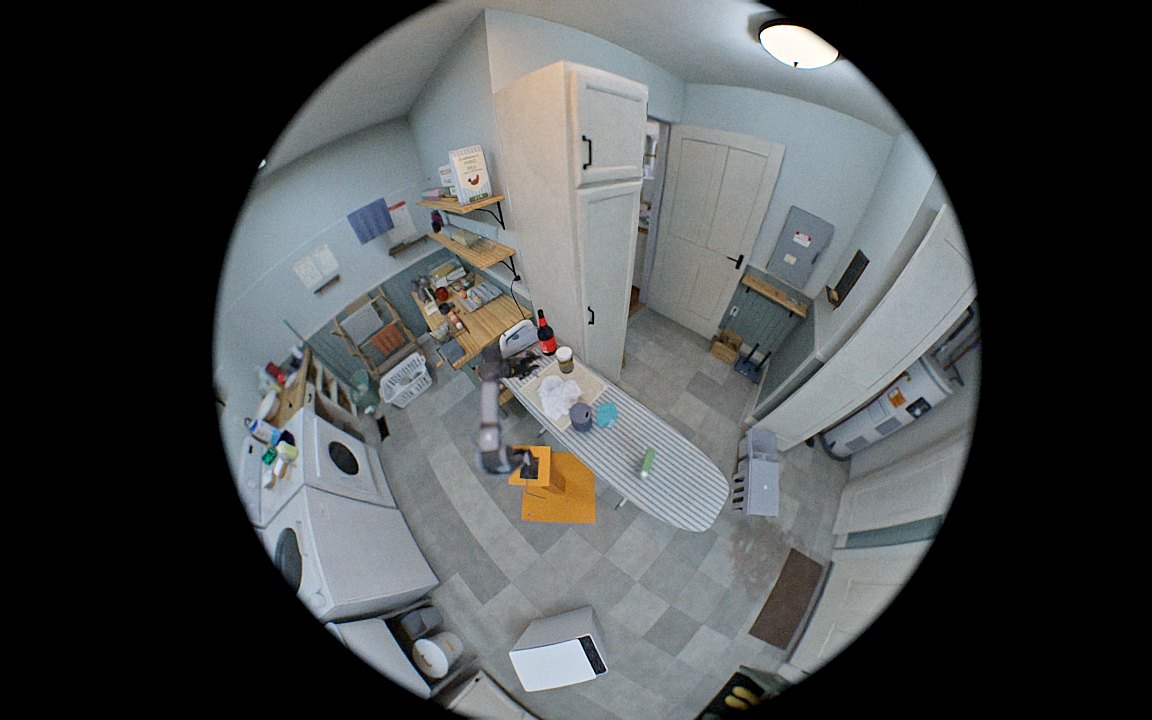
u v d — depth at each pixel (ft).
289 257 2.586
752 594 2.823
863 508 2.757
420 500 4.284
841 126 1.779
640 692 1.561
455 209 2.621
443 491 4.550
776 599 2.558
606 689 1.659
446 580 3.094
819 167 2.765
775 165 3.260
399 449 5.112
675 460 2.734
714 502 2.325
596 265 3.103
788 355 5.107
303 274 3.153
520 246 3.415
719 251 5.768
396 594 1.818
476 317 4.603
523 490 4.762
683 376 6.959
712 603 2.883
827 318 3.439
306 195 2.260
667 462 2.723
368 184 3.582
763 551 3.470
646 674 1.885
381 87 1.344
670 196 5.593
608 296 3.809
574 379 3.575
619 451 2.845
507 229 3.352
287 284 2.803
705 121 3.820
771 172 3.432
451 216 4.861
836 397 3.142
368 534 2.384
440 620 2.322
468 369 4.155
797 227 3.880
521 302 4.769
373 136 2.833
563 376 3.620
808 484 4.330
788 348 5.396
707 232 5.612
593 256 2.944
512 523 4.253
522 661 1.515
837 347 2.939
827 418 3.531
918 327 1.425
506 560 3.662
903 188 1.120
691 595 3.093
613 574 3.565
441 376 6.921
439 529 3.895
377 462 4.516
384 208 3.929
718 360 7.361
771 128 2.936
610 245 3.082
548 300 3.861
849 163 2.177
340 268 4.120
